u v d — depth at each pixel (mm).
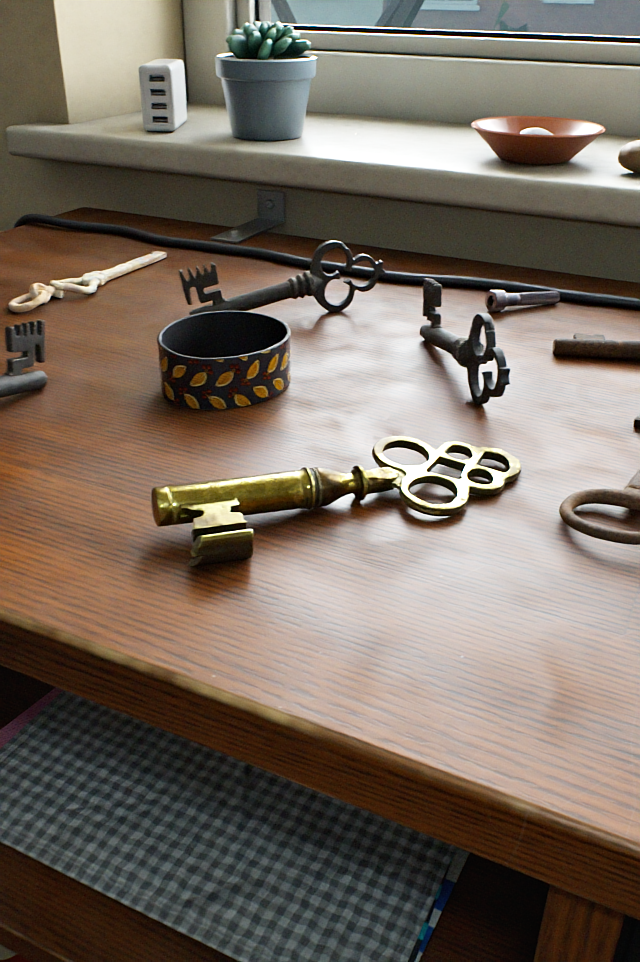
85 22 761
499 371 386
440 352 477
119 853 455
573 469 365
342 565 305
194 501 311
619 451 380
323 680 255
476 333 415
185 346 452
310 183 655
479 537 321
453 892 442
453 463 358
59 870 449
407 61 797
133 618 279
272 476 324
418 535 321
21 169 817
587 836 212
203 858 452
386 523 328
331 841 462
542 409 416
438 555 310
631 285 583
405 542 317
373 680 255
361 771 237
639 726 241
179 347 448
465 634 273
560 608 285
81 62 767
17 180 825
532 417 408
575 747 234
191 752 514
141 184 766
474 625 277
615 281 591
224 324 457
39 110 779
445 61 783
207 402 409
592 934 237
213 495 314
